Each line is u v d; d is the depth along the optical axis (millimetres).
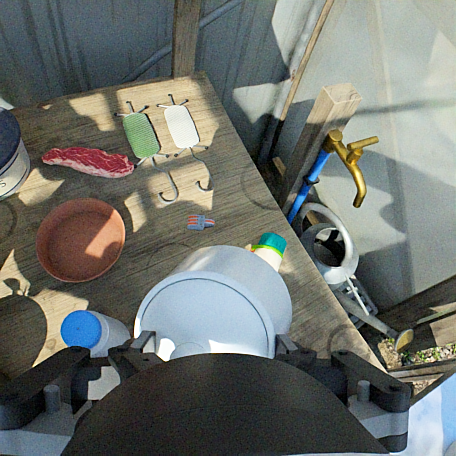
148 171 437
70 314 230
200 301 159
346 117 636
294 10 827
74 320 229
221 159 515
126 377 90
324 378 143
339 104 575
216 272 170
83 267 328
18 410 51
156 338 150
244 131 1386
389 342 1293
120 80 606
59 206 325
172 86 529
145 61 608
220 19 697
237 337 162
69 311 297
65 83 641
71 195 357
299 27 967
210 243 440
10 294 262
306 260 506
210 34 715
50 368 75
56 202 341
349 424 51
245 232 477
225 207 479
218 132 536
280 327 192
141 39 593
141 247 384
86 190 372
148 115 478
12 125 287
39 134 360
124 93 470
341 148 640
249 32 949
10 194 303
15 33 377
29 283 281
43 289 289
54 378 70
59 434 55
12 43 385
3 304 252
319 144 666
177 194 447
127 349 109
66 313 294
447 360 840
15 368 232
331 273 848
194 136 491
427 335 1162
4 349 233
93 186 380
